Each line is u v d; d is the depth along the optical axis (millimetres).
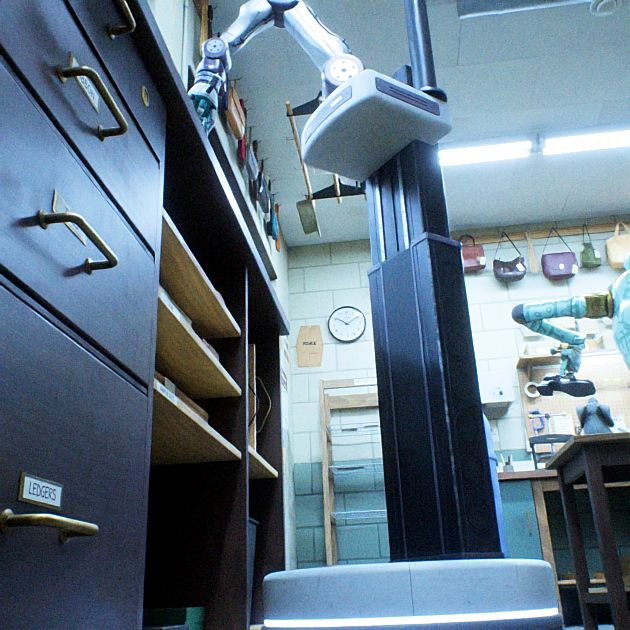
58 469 612
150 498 1377
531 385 5018
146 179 916
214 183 1241
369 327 5394
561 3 3185
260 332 1930
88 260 707
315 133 1537
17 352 562
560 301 2922
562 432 4891
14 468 543
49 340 616
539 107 4229
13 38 599
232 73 3851
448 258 1476
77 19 741
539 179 4966
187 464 1393
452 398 1340
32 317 590
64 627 599
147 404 854
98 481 691
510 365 5141
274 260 4973
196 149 1147
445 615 1008
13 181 578
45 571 576
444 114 1527
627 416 4875
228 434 1405
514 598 1050
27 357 576
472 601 1020
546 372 5063
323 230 5520
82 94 733
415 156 1556
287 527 4548
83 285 696
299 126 4303
